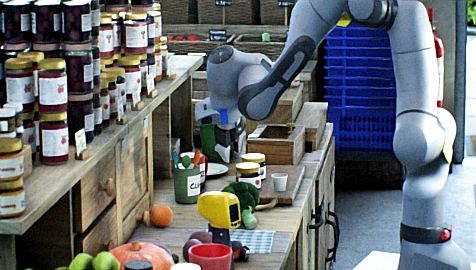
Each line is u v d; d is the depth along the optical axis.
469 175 6.705
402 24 2.999
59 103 2.822
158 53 3.828
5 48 3.042
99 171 3.038
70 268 2.234
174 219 3.553
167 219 3.467
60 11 3.079
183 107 4.324
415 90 2.999
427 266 3.051
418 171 3.092
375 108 5.998
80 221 2.894
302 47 3.107
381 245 5.543
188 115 4.326
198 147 4.400
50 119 2.822
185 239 3.370
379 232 5.732
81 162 2.871
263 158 3.824
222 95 3.248
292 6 6.134
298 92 4.525
